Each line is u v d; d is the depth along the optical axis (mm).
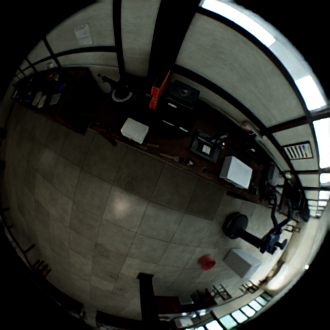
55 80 768
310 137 395
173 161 990
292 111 429
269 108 617
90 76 1016
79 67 853
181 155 1002
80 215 1585
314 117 213
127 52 642
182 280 1832
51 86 760
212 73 655
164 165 1849
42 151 1453
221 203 1999
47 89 746
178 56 611
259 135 966
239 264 1497
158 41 482
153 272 1743
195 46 467
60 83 793
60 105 812
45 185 1452
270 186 1217
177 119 792
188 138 1018
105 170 1700
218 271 1993
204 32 322
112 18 231
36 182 1391
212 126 1064
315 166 510
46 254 1226
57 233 1434
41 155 1445
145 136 959
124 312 1431
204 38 372
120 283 1597
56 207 1486
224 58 467
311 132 349
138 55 671
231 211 2040
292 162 931
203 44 426
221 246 1997
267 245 827
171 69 751
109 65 848
